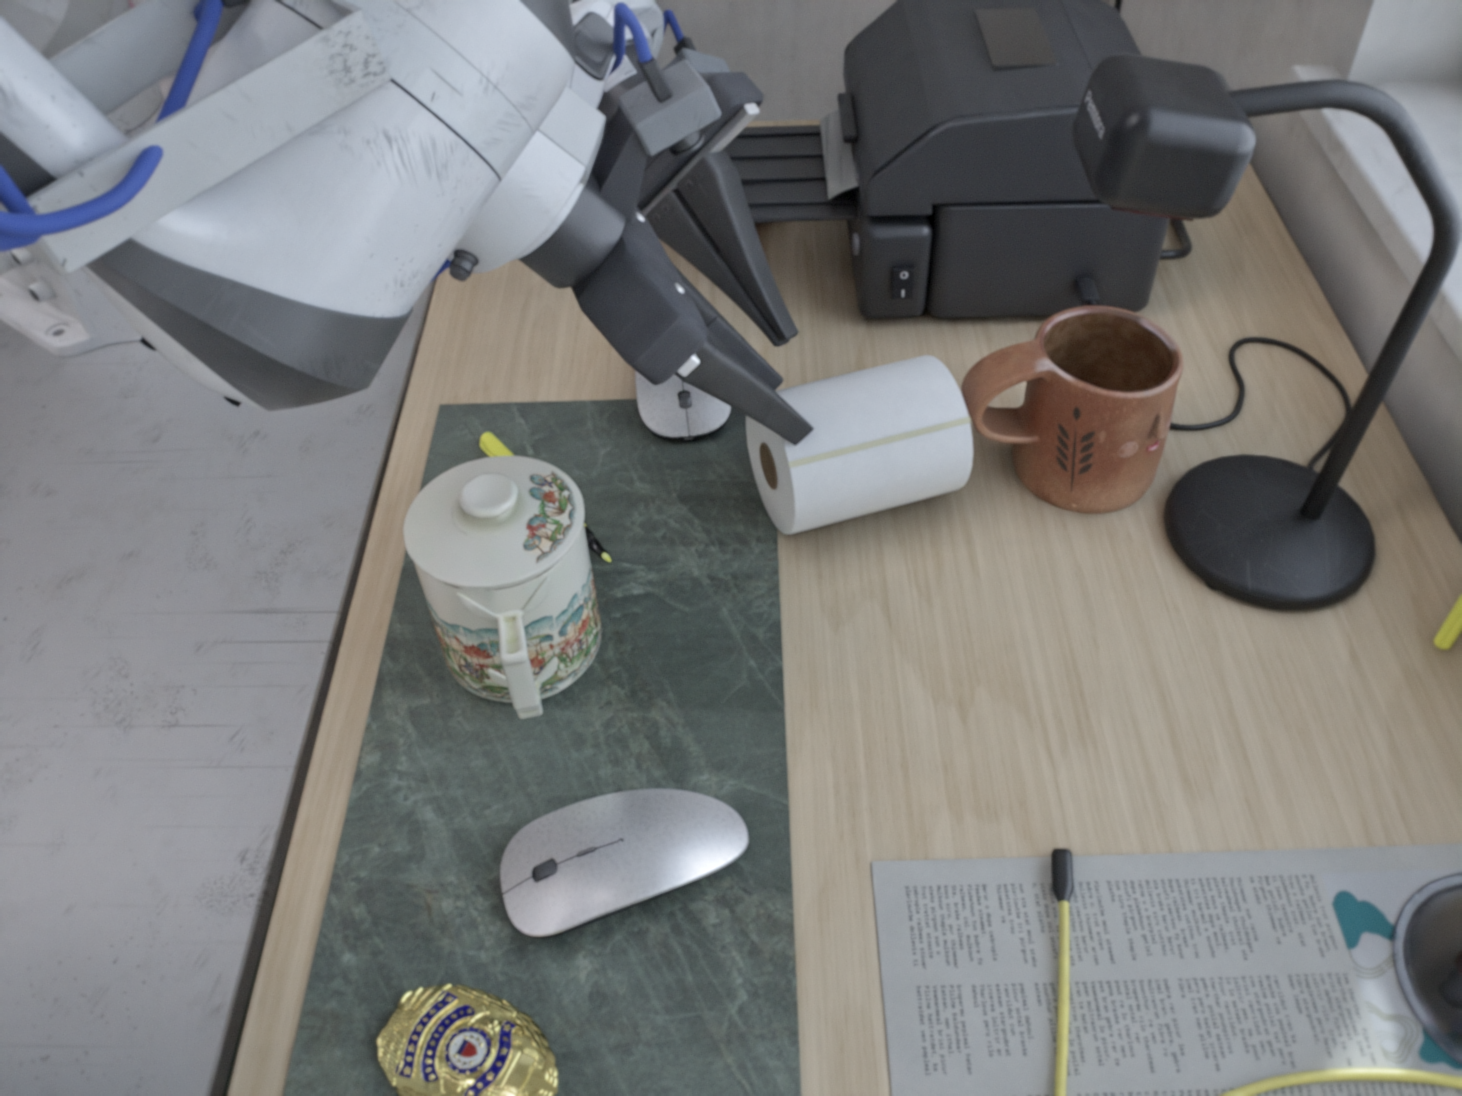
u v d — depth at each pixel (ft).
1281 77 3.101
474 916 1.797
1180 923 1.761
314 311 1.243
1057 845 1.854
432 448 2.485
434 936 1.777
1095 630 2.131
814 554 2.268
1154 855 1.835
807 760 1.969
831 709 2.034
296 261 1.219
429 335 2.744
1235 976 1.704
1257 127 3.261
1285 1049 1.633
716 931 1.772
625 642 2.136
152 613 2.294
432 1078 1.616
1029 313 2.688
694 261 2.288
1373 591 2.172
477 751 1.992
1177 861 1.827
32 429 2.661
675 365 1.778
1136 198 1.632
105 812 2.004
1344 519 2.227
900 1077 1.626
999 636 2.128
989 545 2.272
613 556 2.273
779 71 4.798
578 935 1.773
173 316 1.193
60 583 2.351
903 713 2.025
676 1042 1.664
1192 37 3.710
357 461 2.562
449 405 2.574
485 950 1.761
